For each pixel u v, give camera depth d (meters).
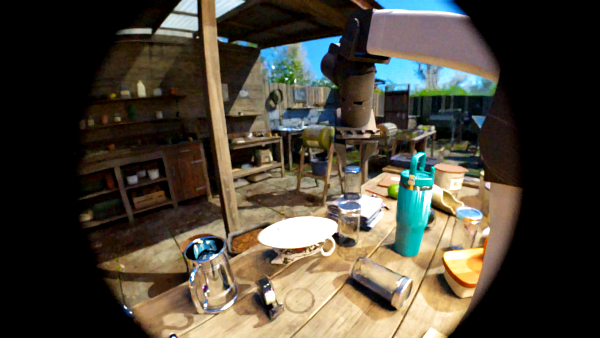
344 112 0.363
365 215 0.675
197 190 2.799
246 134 3.757
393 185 0.914
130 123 2.510
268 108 4.299
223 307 0.404
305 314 0.397
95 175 2.297
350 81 0.310
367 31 0.246
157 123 2.797
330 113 5.869
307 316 0.392
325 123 5.251
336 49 0.344
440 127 5.820
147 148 2.319
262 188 3.317
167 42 2.674
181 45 2.824
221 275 0.395
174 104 2.924
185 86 2.992
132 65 2.414
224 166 1.243
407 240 0.530
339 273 0.507
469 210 0.512
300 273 0.515
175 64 2.823
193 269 0.345
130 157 2.146
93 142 2.207
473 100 7.669
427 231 0.652
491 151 0.130
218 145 1.195
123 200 2.153
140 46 2.428
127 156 2.121
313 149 5.024
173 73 2.829
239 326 0.371
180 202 2.886
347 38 0.278
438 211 0.776
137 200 2.359
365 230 0.691
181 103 2.995
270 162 3.819
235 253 1.063
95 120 2.204
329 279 0.489
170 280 1.415
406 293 0.390
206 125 3.338
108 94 2.269
